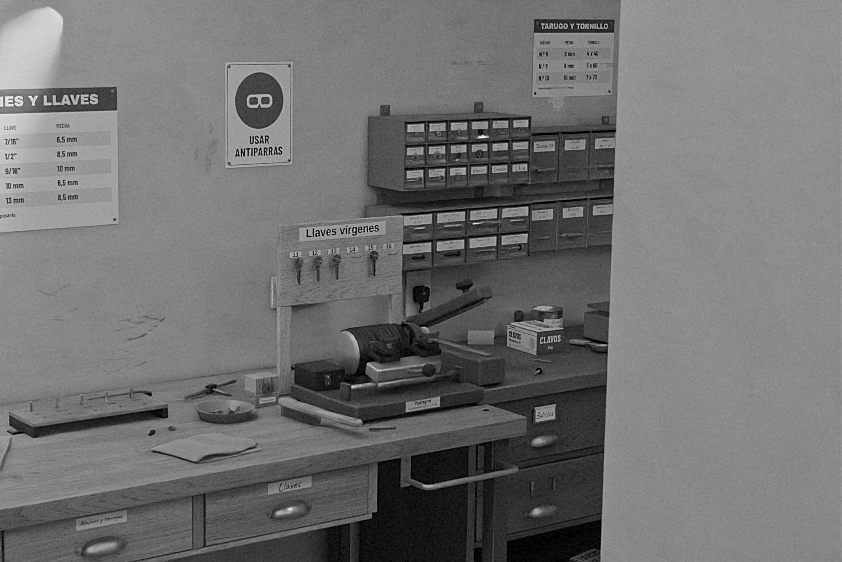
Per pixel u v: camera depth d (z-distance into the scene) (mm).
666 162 1801
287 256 3696
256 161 3917
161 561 3154
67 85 3612
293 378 3909
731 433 1759
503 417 3585
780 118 1668
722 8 1717
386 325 3742
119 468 3156
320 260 3732
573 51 4445
